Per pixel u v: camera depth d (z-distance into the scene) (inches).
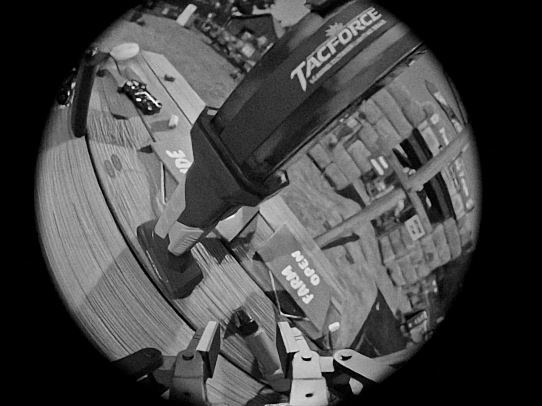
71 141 6.22
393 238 169.63
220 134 3.36
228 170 3.10
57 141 5.37
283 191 87.89
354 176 146.87
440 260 116.75
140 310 5.39
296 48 2.21
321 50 2.03
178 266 6.47
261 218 14.58
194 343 2.83
